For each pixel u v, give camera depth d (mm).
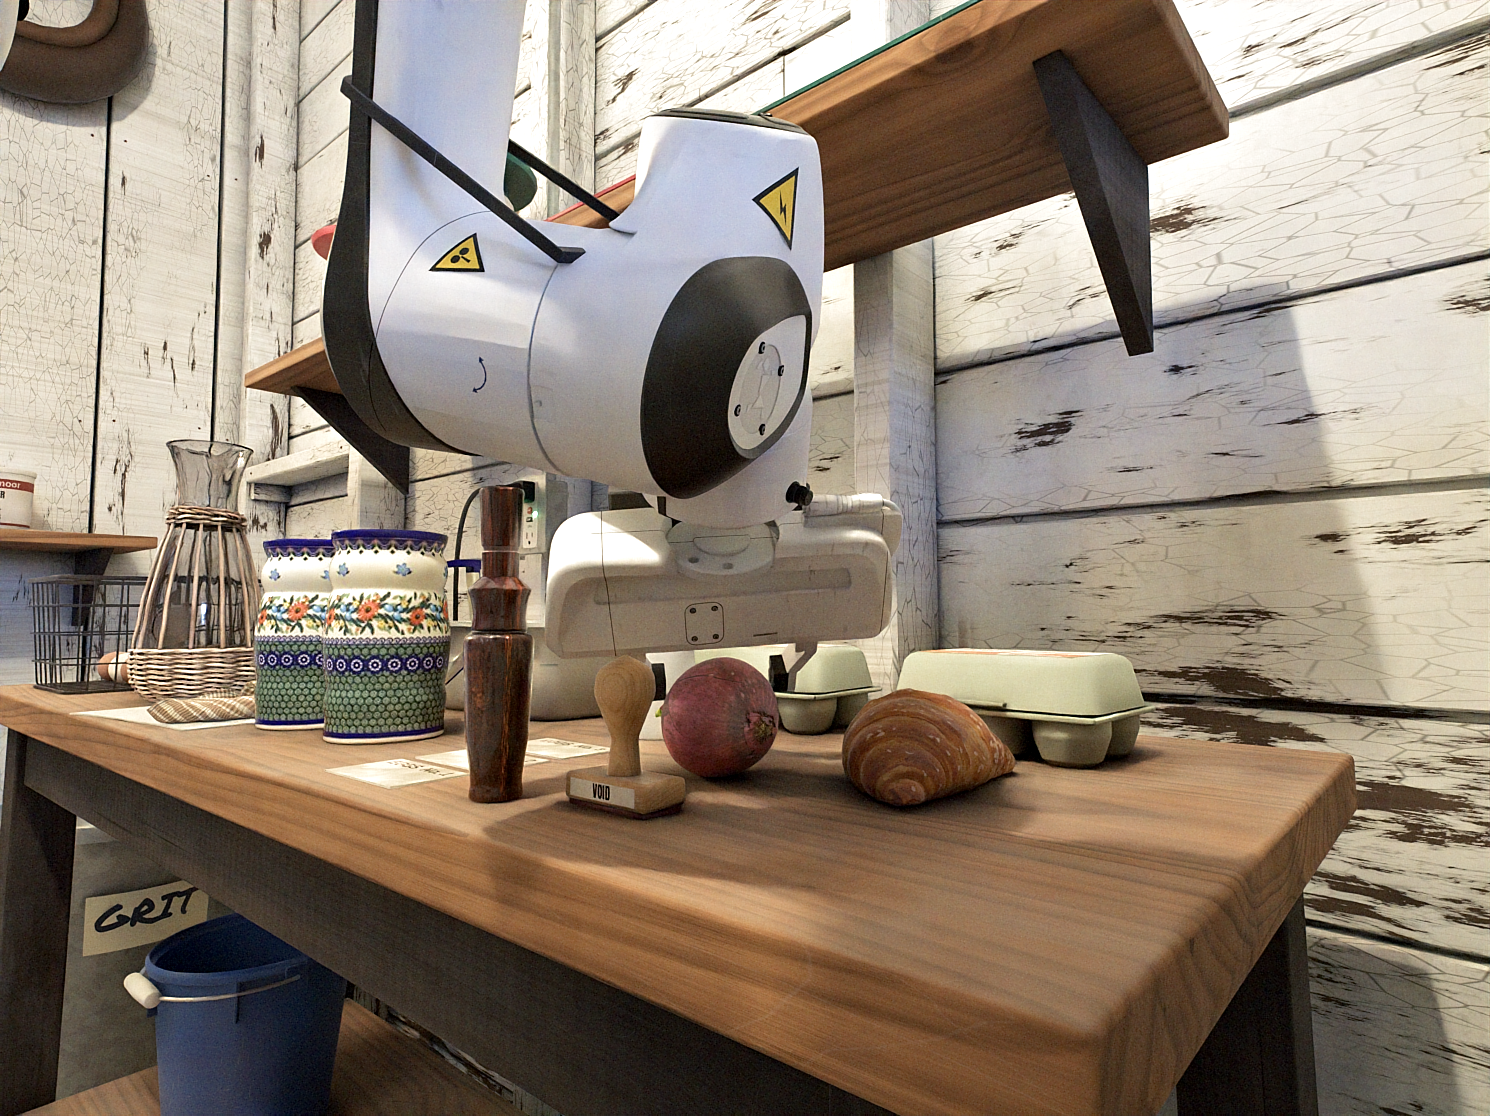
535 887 347
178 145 2064
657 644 480
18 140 1841
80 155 1919
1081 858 343
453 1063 1519
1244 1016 550
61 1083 1506
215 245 2111
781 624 485
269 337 2139
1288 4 751
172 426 2020
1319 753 600
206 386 2078
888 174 728
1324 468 714
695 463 298
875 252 884
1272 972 541
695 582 463
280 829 515
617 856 345
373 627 646
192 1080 1010
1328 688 704
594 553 439
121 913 1541
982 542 909
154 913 1573
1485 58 663
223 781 581
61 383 1870
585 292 283
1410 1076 658
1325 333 719
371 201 310
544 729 722
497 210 287
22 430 1817
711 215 305
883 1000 239
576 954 327
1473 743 644
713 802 442
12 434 1804
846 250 879
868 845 361
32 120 1861
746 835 377
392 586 658
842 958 249
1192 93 620
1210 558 765
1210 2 792
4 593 1782
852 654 721
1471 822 643
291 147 2205
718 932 280
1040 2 530
